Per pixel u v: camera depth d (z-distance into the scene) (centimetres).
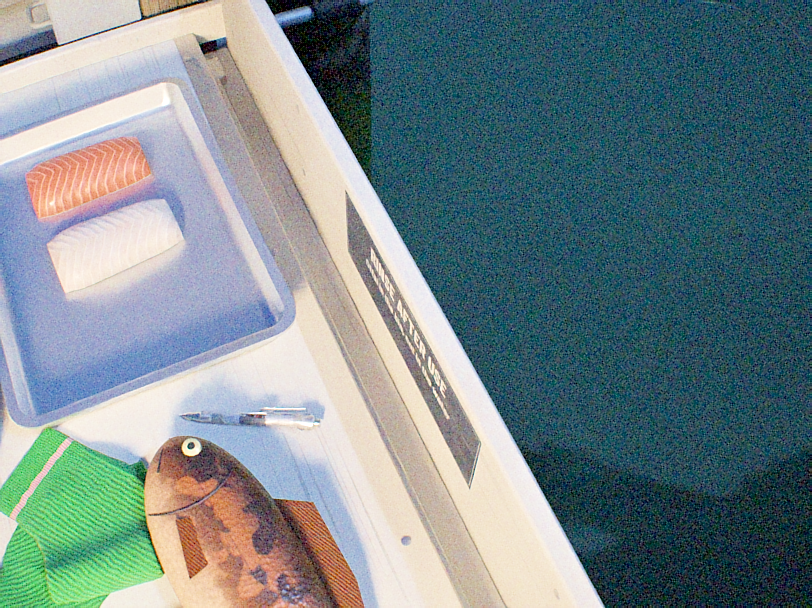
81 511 71.2
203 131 92.8
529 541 59.7
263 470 74.8
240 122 104.0
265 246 84.0
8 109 101.0
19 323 83.1
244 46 100.1
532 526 58.4
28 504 72.1
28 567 68.8
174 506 67.5
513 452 61.4
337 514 72.5
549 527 58.2
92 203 91.6
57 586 65.9
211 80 102.5
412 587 68.8
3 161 94.8
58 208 90.5
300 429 76.0
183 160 94.7
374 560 70.2
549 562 57.1
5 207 91.6
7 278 86.2
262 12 89.4
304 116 82.5
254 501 68.3
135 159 92.7
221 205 90.7
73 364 80.5
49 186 90.0
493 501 65.1
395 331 76.5
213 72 107.0
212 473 69.1
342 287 90.3
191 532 66.2
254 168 94.4
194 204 91.2
